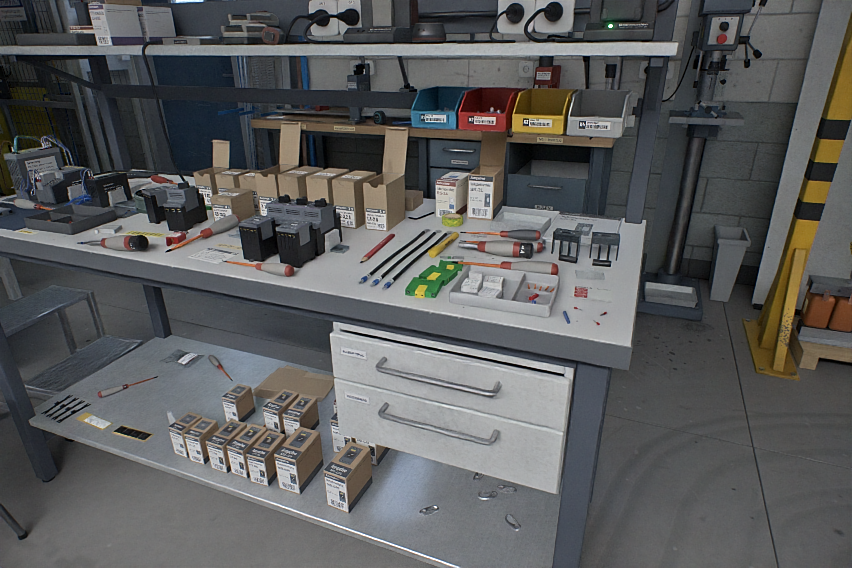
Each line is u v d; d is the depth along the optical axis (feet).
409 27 3.895
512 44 3.325
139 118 14.179
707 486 5.693
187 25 5.162
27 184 4.852
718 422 6.634
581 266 3.494
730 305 9.514
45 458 5.733
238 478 4.737
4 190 15.668
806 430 6.488
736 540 5.083
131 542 5.124
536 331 2.738
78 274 11.060
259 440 4.719
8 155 4.879
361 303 3.091
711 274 9.894
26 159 4.939
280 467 4.502
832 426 6.551
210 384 6.039
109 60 13.172
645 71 9.301
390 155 4.338
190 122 14.378
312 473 4.695
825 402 6.979
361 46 3.688
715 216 10.027
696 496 5.570
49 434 5.751
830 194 8.641
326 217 3.704
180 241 3.968
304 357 8.079
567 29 3.892
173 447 4.997
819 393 7.155
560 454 3.110
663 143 9.877
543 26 3.942
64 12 12.101
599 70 9.806
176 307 9.644
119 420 5.481
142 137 14.382
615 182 10.453
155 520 5.356
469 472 4.775
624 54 3.121
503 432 3.199
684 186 9.240
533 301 2.963
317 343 8.450
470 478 4.710
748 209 9.779
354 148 12.286
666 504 5.478
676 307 9.065
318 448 4.732
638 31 3.131
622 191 10.470
